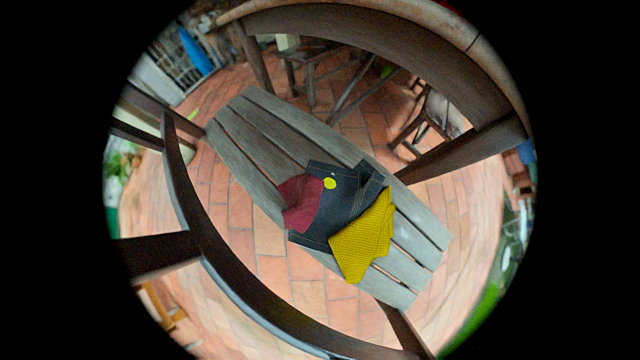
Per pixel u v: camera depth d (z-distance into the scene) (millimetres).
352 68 1144
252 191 301
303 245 265
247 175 313
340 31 157
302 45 565
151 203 693
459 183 760
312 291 585
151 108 127
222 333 389
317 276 616
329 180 306
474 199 714
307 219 275
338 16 124
